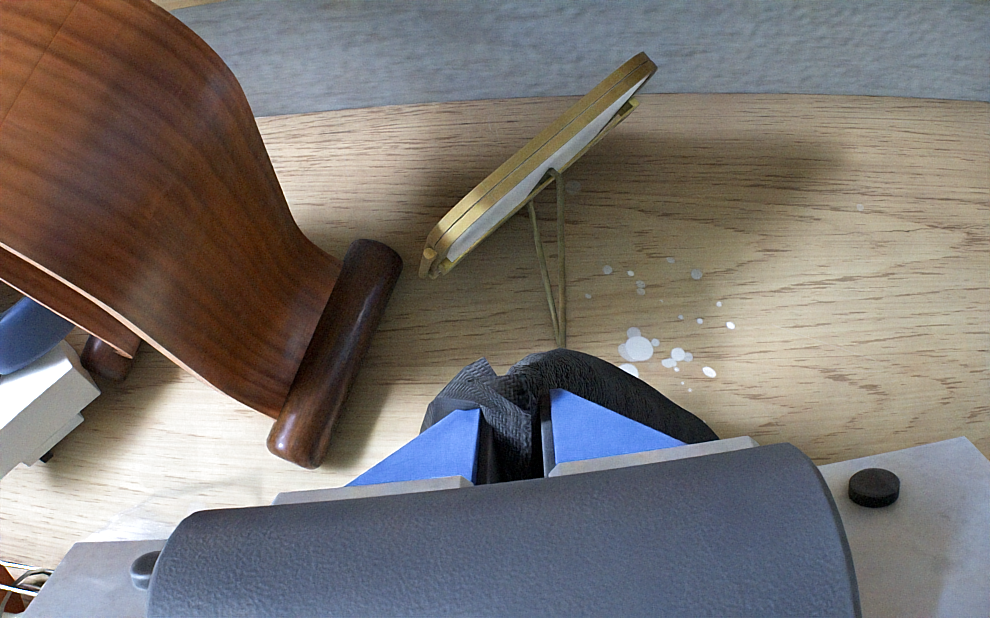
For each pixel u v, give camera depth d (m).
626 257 0.424
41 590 0.088
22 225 0.203
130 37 0.221
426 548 0.066
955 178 0.417
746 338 0.403
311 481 0.404
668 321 0.411
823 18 0.382
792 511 0.063
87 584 0.089
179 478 0.412
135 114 0.224
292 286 0.395
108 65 0.217
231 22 0.398
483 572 0.063
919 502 0.081
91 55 0.214
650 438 0.124
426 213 0.446
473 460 0.126
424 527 0.068
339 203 0.455
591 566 0.062
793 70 0.427
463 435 0.136
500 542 0.065
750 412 0.390
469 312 0.424
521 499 0.070
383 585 0.063
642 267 0.422
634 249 0.425
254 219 0.325
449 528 0.068
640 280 0.419
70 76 0.211
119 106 0.220
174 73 0.232
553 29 0.406
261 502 0.403
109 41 0.217
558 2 0.386
